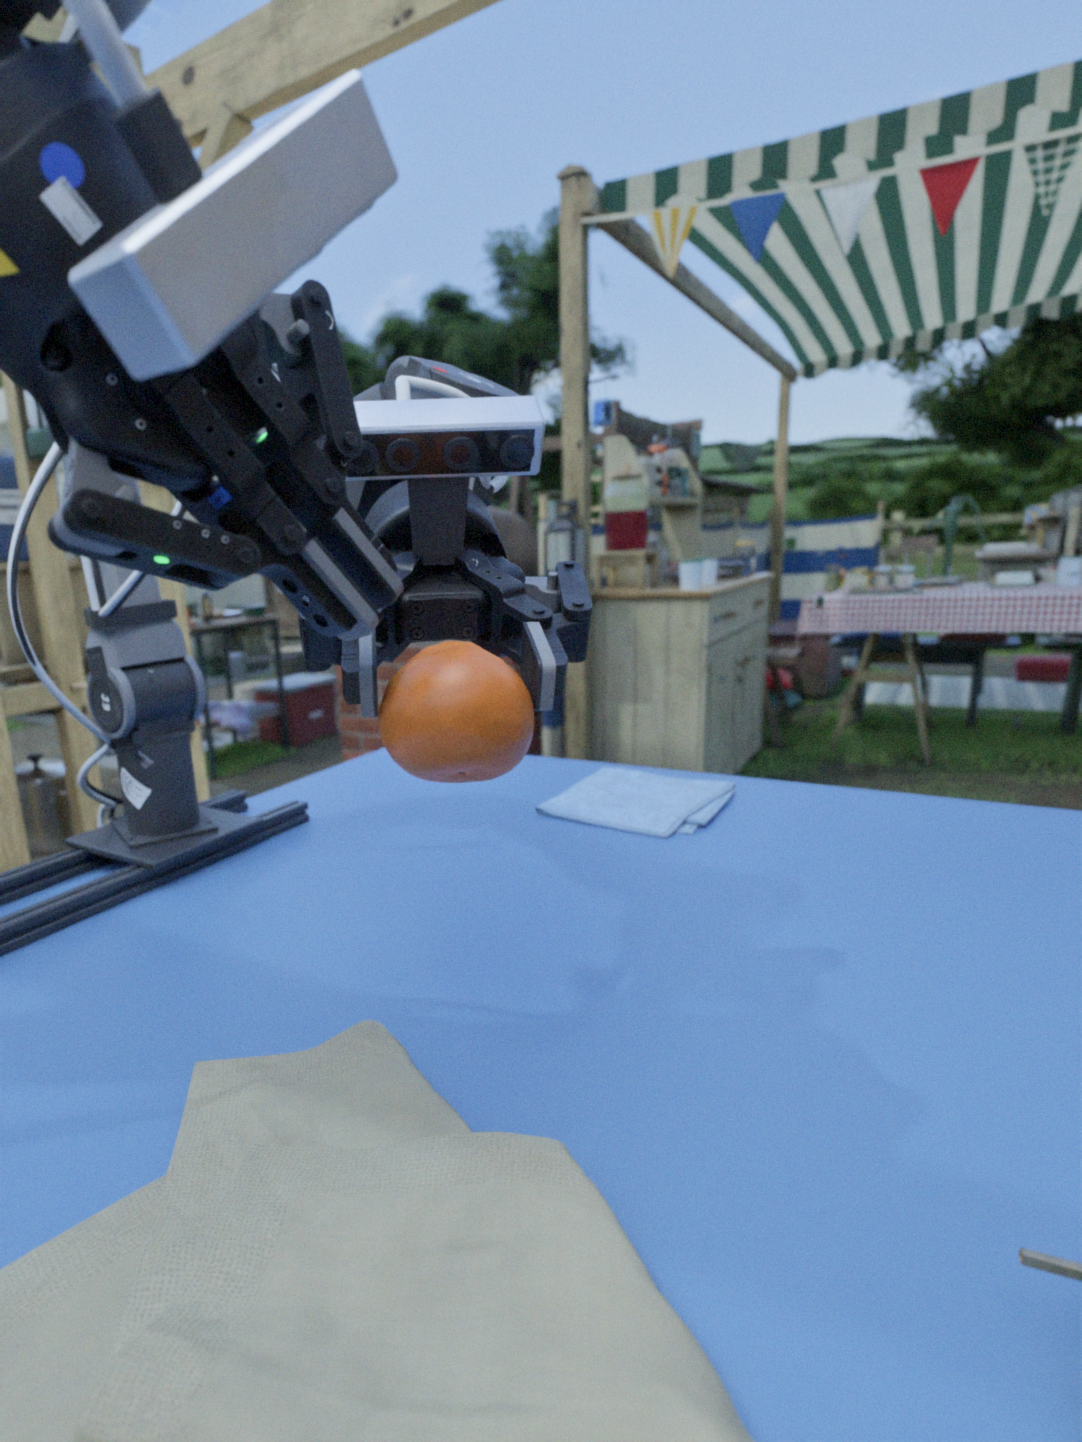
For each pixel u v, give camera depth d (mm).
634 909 580
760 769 3552
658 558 3013
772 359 4934
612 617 2942
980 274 3839
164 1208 330
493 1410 230
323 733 4896
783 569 6120
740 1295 279
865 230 3155
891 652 4332
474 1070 412
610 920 566
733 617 3089
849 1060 399
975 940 505
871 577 3954
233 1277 294
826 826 716
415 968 518
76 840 724
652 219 2484
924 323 4762
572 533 2691
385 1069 396
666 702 2909
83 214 204
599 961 511
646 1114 371
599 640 2990
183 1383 238
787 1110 368
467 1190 314
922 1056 398
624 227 2768
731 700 3190
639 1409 218
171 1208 330
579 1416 222
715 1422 211
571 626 341
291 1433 226
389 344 29359
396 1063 397
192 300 173
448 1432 226
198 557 245
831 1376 250
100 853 698
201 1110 392
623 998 468
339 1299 283
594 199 2541
